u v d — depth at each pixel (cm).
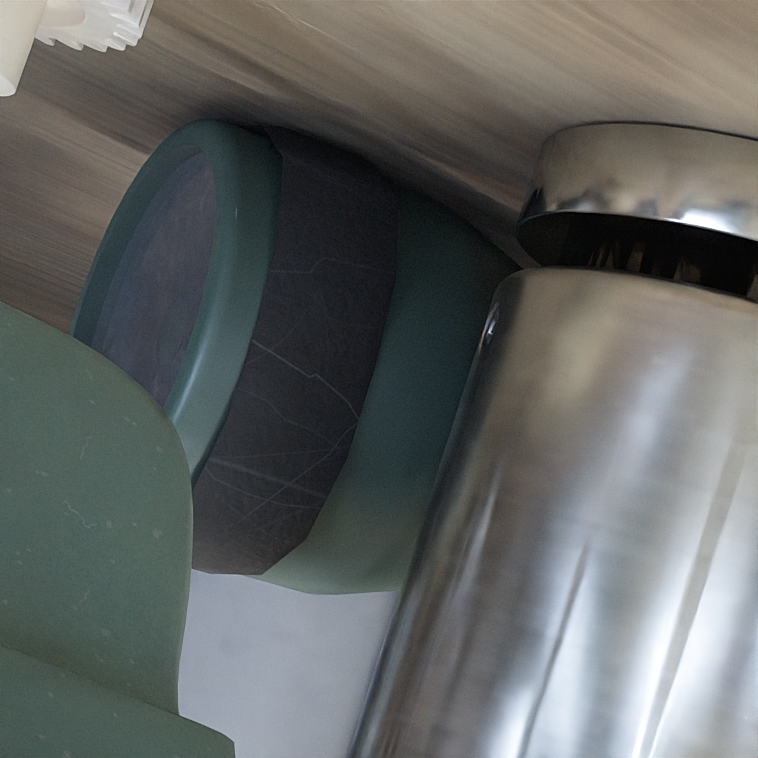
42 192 33.3
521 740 18.7
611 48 18.1
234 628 39.8
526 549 19.2
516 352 20.1
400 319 23.1
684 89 18.5
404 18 19.1
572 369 19.5
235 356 22.3
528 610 19.0
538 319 20.0
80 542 12.8
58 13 19.4
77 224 35.1
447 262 23.8
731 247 19.5
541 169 21.0
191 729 12.0
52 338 13.7
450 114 21.6
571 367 19.5
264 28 20.8
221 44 21.8
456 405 23.3
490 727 18.9
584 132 20.4
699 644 18.5
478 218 25.7
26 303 47.3
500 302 20.8
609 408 19.1
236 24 20.9
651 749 18.4
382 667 20.4
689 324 19.0
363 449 23.0
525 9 17.8
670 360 19.0
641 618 18.6
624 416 19.0
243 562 23.6
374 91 21.7
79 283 41.7
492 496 19.6
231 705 39.4
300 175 22.9
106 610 12.6
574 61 18.7
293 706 39.2
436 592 19.9
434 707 19.3
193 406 22.3
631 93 19.1
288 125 24.2
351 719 39.4
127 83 24.7
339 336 22.7
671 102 19.0
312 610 39.5
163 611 12.9
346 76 21.5
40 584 12.4
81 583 12.6
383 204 23.4
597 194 19.9
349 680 39.4
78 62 24.4
